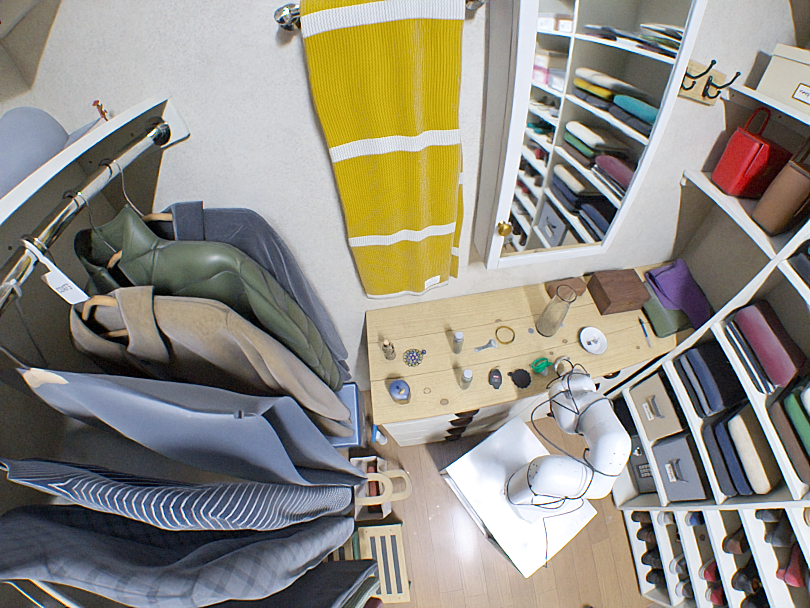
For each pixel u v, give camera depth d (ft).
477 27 1.189
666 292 2.829
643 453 3.456
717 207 2.328
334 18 0.932
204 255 1.136
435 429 3.595
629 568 2.709
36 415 0.819
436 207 1.964
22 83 0.631
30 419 0.772
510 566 3.308
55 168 0.548
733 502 1.345
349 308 3.303
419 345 3.002
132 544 0.681
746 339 1.532
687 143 1.725
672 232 2.785
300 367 1.618
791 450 0.901
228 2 0.882
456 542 3.729
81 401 0.624
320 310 2.271
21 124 0.482
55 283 0.685
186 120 1.367
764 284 1.427
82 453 1.070
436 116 1.426
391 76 1.211
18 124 0.470
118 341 1.230
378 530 3.459
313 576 1.941
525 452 2.685
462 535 3.795
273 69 1.271
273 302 1.427
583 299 3.104
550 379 2.574
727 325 1.775
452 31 1.031
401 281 2.571
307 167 1.855
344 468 2.332
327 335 2.393
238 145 1.612
